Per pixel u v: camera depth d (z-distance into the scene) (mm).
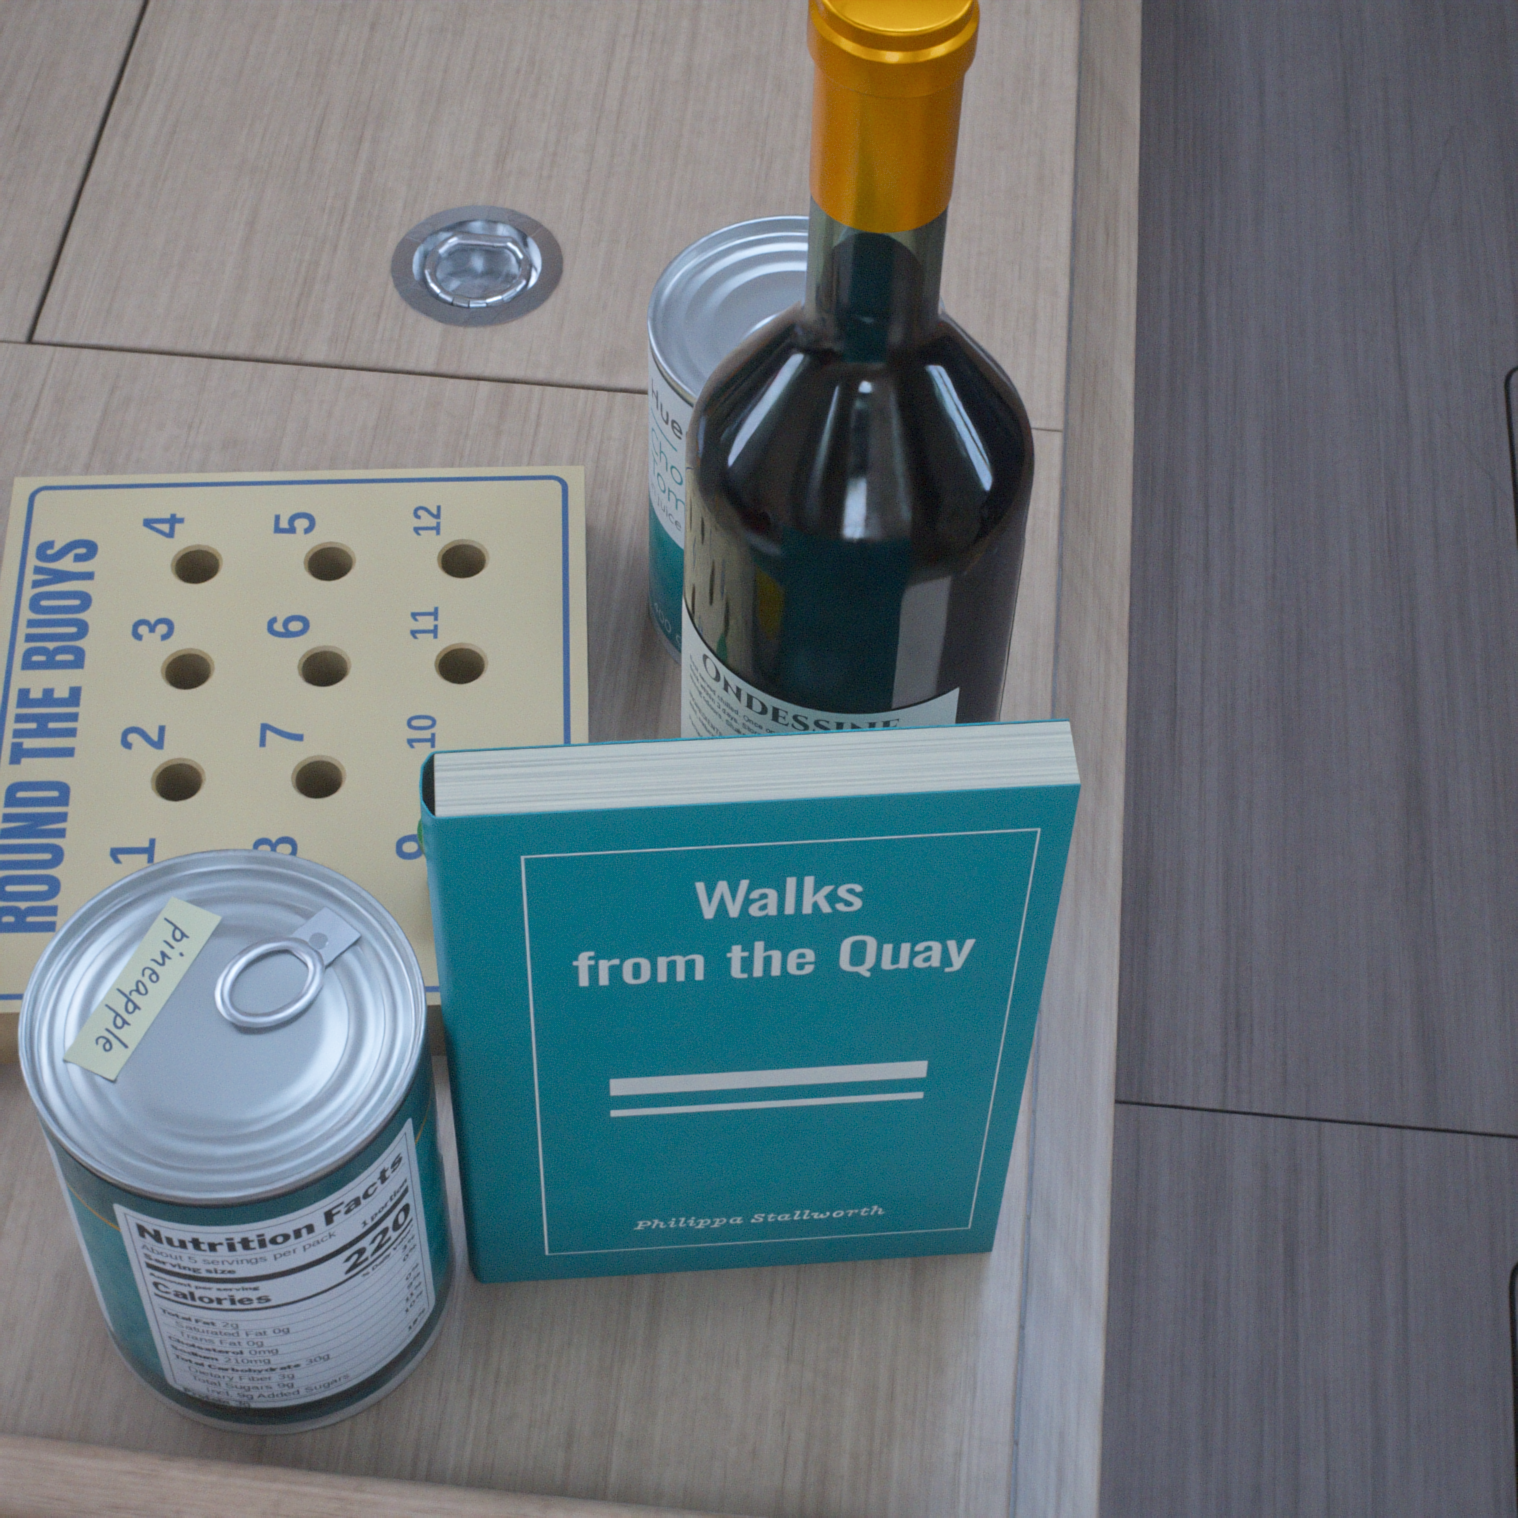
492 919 604
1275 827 1699
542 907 602
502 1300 725
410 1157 649
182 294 923
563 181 956
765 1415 709
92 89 979
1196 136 2040
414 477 849
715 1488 698
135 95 977
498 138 968
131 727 795
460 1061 646
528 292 925
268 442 888
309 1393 689
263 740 793
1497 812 1708
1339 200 2006
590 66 989
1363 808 1708
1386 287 1958
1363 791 1715
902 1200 711
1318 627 1786
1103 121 1015
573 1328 721
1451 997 1634
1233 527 1831
